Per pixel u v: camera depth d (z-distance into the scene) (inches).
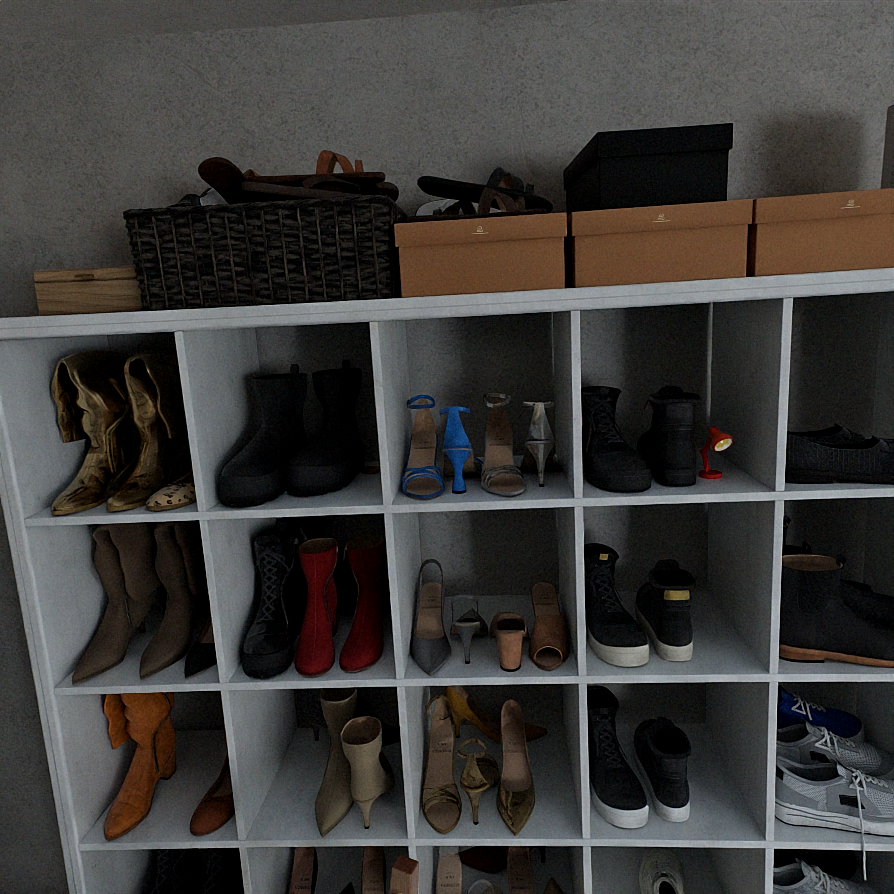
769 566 50.68
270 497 53.56
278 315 48.43
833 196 45.51
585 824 55.18
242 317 48.61
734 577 58.42
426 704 67.23
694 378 63.69
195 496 54.70
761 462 51.31
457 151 61.01
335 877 70.73
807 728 60.42
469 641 54.89
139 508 53.82
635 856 71.29
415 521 64.43
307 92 60.80
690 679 52.17
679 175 46.54
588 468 53.81
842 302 61.65
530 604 65.44
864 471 49.60
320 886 69.77
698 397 51.05
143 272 49.41
